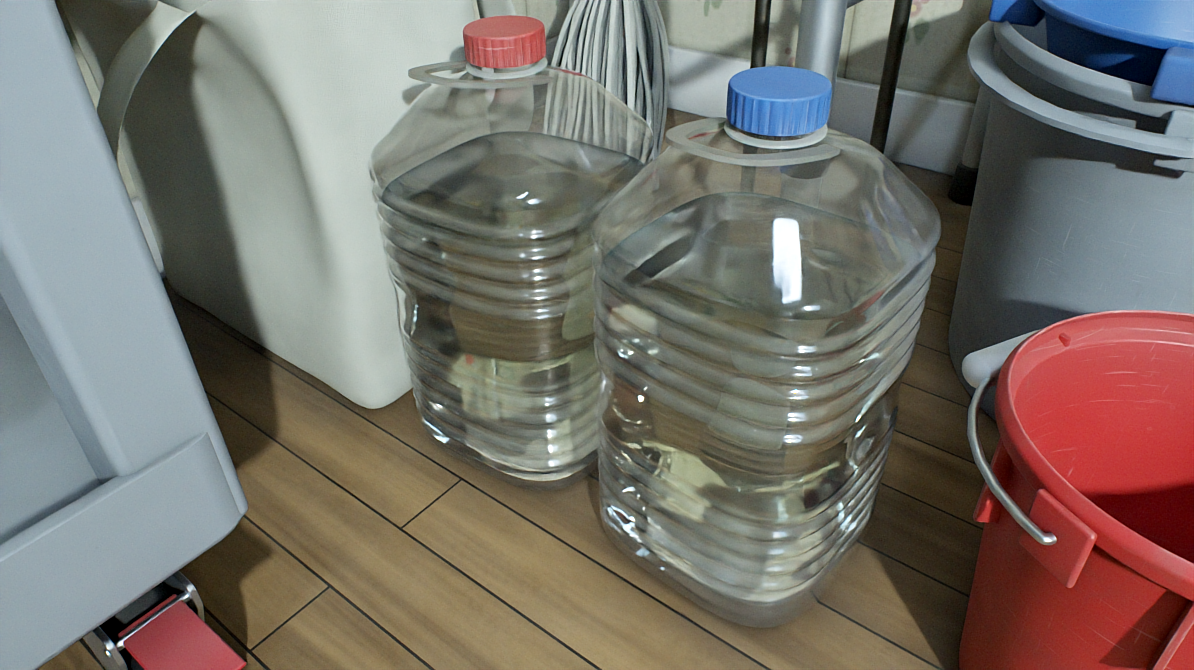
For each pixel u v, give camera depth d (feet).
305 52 1.607
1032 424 1.352
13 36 0.819
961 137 3.035
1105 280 1.619
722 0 3.422
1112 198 1.535
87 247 0.944
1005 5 1.719
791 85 1.233
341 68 1.683
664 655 1.527
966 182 2.887
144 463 1.096
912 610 1.587
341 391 2.131
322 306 1.984
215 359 2.328
